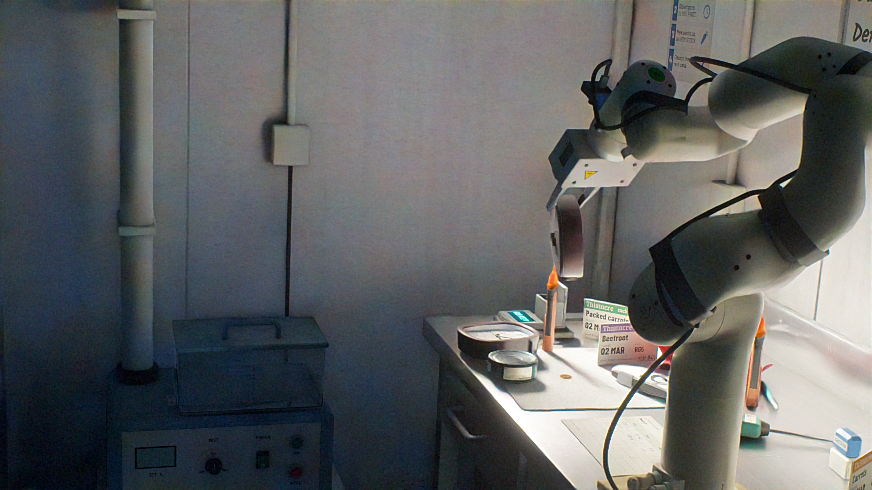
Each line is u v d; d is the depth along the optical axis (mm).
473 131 2804
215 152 2655
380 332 2857
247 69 2632
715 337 1411
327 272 2787
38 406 2679
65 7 2503
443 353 2161
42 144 2553
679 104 1557
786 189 1293
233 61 2620
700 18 2488
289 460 2428
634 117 1544
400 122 2752
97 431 2728
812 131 1226
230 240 2709
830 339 1975
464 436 1982
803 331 2052
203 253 2699
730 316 1393
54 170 2572
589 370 2019
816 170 1228
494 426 1944
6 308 2611
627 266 2855
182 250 2685
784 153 2183
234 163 2672
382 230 2800
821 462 1675
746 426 1744
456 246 2858
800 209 1268
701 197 2492
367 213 2781
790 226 1280
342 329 2829
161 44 2572
